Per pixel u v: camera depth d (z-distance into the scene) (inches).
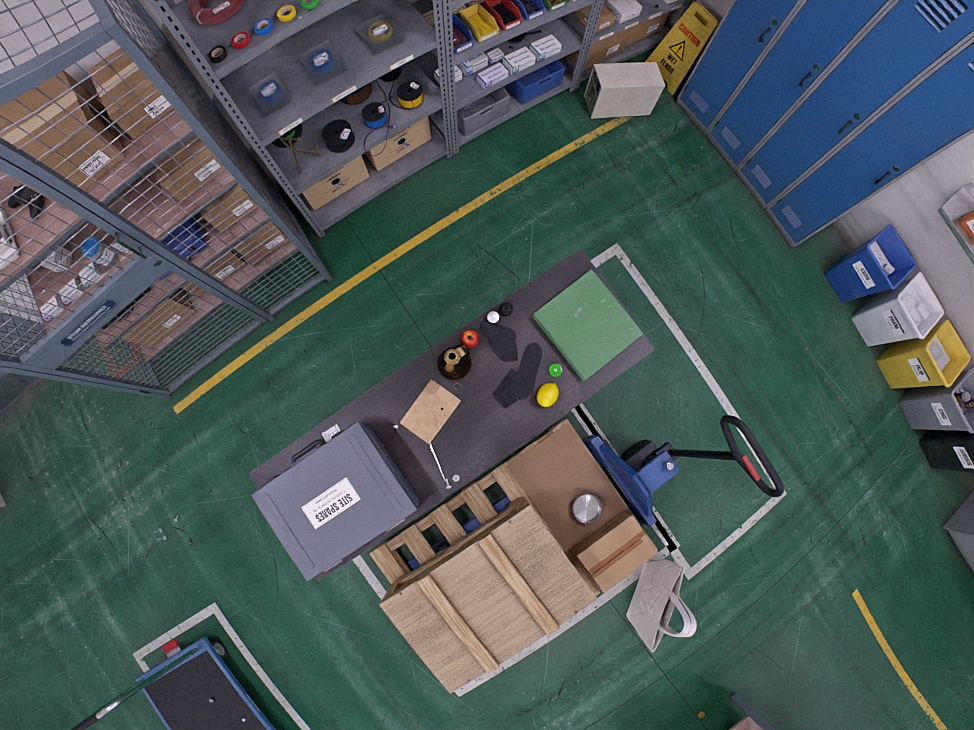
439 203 114.33
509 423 77.97
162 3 41.74
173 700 87.70
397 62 75.82
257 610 99.23
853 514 107.19
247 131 68.41
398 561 101.87
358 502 68.40
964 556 105.83
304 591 100.53
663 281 113.65
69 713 92.35
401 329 109.75
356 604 100.66
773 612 103.12
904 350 102.72
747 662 101.08
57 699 92.69
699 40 105.32
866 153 78.94
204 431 104.65
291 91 74.04
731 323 112.89
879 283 98.39
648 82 107.53
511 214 114.56
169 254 65.58
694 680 100.22
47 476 100.61
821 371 112.17
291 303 109.68
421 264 112.04
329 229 112.51
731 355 111.77
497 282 112.07
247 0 56.54
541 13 85.89
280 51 75.29
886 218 100.08
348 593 100.95
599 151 117.94
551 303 78.88
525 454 101.59
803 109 86.45
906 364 102.39
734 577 104.25
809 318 114.02
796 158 96.68
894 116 68.95
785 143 96.88
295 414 106.17
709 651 101.42
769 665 101.00
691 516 106.09
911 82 63.03
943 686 100.92
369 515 68.20
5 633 94.38
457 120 110.50
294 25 56.32
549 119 118.75
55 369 65.75
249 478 103.65
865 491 108.15
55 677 93.39
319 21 76.47
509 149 117.05
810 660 101.29
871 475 108.81
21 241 55.71
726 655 101.31
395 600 81.72
